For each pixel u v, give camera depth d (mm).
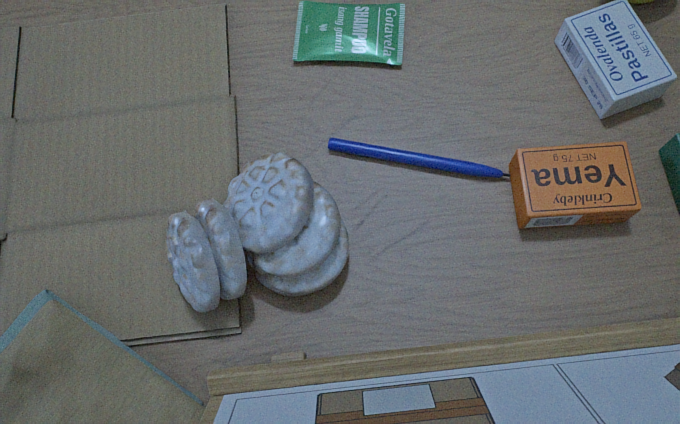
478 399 334
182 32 493
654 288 409
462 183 443
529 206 403
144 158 456
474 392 341
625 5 450
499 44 480
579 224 424
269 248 371
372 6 488
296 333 413
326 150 458
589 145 415
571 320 405
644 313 404
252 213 375
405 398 344
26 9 519
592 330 373
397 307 415
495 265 421
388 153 442
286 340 412
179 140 460
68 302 422
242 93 479
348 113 467
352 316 415
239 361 409
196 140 459
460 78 472
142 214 442
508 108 461
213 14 497
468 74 473
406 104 467
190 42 489
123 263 430
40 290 426
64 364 390
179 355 413
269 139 464
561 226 427
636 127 449
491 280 417
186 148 457
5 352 388
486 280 418
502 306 411
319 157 456
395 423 320
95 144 463
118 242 435
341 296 420
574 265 418
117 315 417
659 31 476
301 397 360
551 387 337
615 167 408
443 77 473
